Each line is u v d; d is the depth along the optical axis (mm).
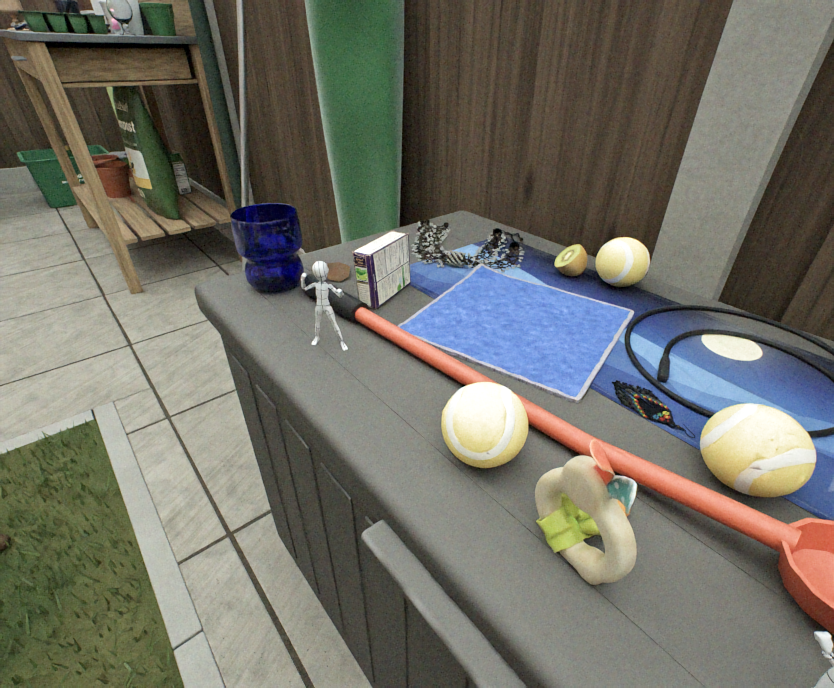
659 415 414
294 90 1437
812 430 402
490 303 581
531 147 846
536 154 845
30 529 977
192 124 2356
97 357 1493
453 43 908
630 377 464
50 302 1798
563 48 740
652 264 714
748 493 329
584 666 253
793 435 312
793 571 265
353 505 458
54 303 1792
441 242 759
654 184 707
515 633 268
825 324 603
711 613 276
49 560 919
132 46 1961
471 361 486
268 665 764
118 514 1004
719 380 460
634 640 264
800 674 252
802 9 495
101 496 1043
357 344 516
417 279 650
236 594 860
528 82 813
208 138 2245
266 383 500
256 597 856
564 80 759
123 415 1265
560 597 284
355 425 410
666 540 315
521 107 841
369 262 546
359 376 467
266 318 564
